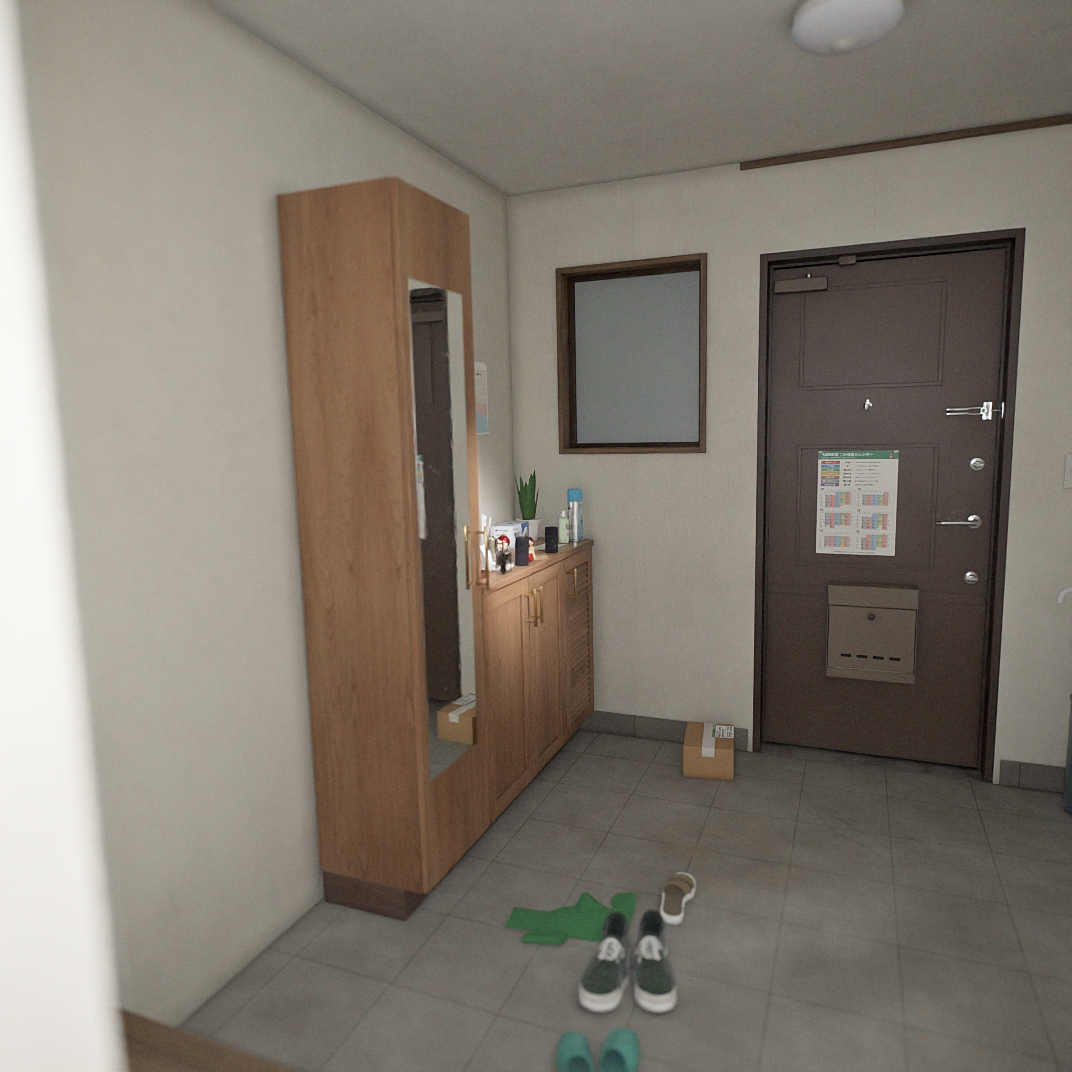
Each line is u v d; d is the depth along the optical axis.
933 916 2.198
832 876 2.402
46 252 1.498
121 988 1.704
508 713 2.681
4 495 0.452
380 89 2.312
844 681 3.248
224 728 1.962
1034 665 2.885
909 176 2.826
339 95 2.311
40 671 0.476
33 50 1.462
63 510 1.546
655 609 3.406
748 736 3.326
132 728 1.710
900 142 2.812
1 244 0.447
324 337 2.065
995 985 1.925
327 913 2.274
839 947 2.077
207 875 1.925
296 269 2.069
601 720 3.567
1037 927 2.140
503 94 2.365
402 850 2.195
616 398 3.457
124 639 1.684
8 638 0.457
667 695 3.438
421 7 1.869
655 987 1.861
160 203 1.736
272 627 2.113
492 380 3.332
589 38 2.036
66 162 1.529
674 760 3.259
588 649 3.467
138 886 1.737
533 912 2.250
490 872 2.465
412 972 2.018
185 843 1.857
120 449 1.661
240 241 1.962
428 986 1.966
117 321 1.645
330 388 2.079
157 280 1.735
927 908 2.234
